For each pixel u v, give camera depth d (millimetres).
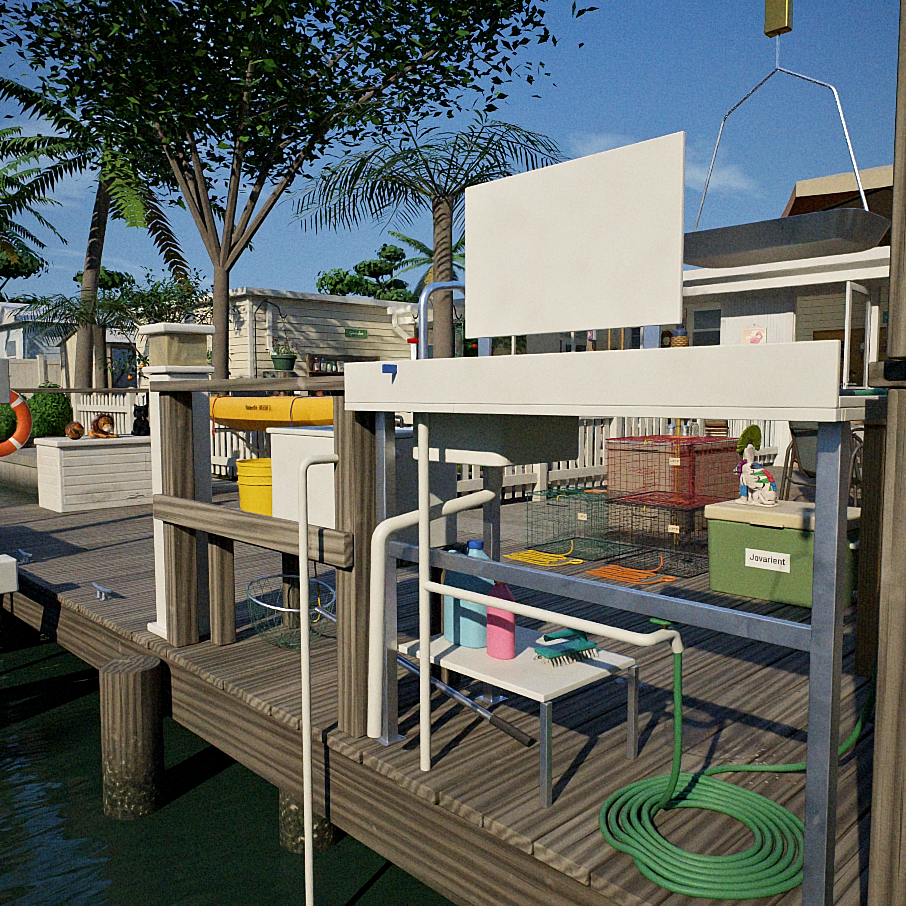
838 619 1285
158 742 2878
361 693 2156
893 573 1166
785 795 1853
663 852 1579
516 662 1995
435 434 2029
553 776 1952
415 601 3582
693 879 1506
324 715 2319
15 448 6482
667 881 1499
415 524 1962
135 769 2813
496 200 1655
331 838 2641
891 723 1180
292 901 2364
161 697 2918
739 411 1284
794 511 3535
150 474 6728
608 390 1462
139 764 2817
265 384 2333
